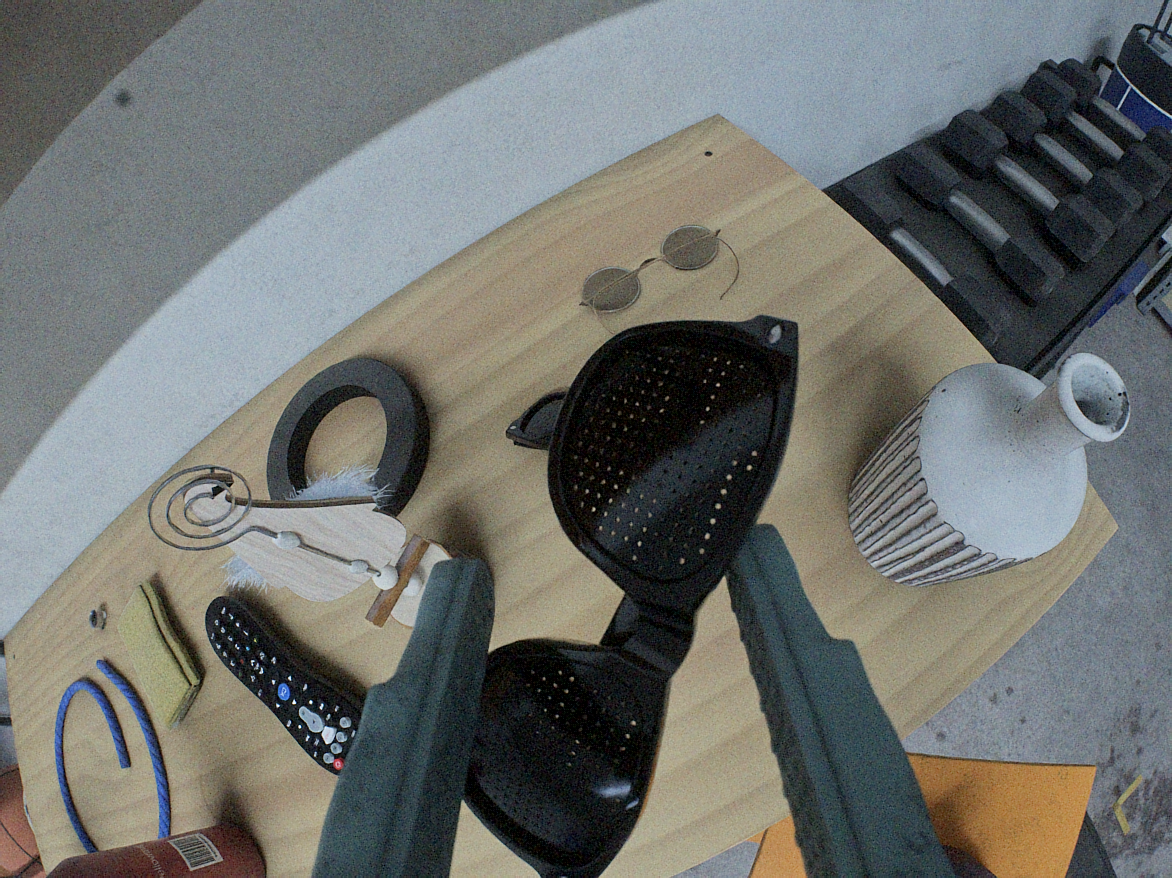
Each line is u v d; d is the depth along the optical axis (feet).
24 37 0.410
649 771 0.276
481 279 1.378
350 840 0.168
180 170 0.827
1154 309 3.411
